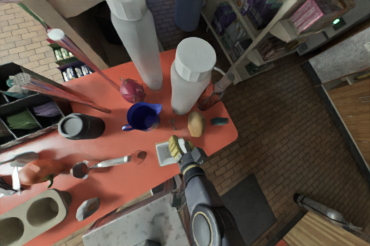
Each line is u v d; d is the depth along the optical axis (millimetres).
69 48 181
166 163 323
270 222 1267
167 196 378
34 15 354
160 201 372
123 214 356
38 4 203
